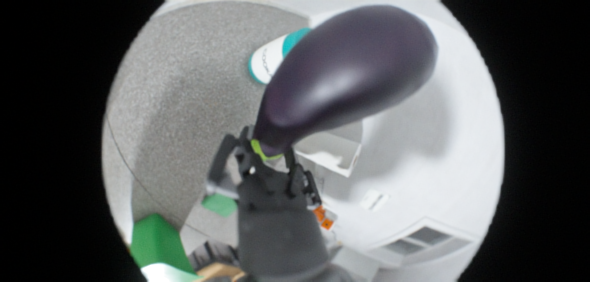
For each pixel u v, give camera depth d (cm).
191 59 9.6
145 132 6.4
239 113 23.5
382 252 88.3
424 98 17.7
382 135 33.7
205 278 14.9
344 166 30.2
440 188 20.9
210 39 10.1
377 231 59.6
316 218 8.0
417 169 27.9
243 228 5.9
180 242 10.7
